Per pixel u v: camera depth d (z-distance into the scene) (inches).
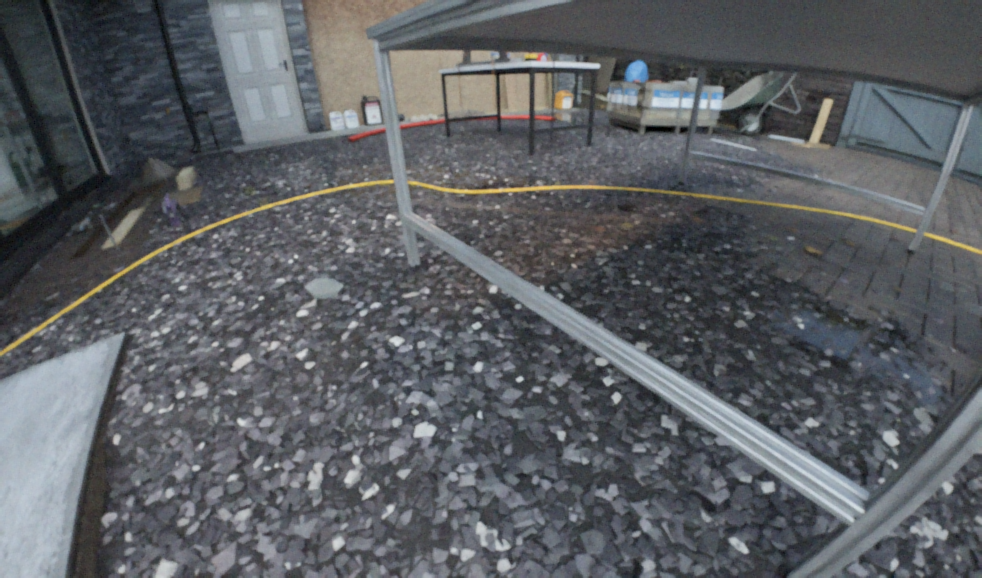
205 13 144.95
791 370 31.10
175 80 148.82
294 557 20.27
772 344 34.39
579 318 25.32
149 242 64.20
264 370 33.11
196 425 28.27
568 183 87.18
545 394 30.21
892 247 55.29
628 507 21.75
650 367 20.81
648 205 72.12
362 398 30.82
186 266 53.43
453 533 20.92
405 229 46.18
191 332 38.26
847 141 156.73
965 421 8.85
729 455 24.40
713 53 51.98
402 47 36.23
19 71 63.65
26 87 66.47
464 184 88.31
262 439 27.79
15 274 52.70
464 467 24.39
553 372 32.22
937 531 17.26
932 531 17.36
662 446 25.44
